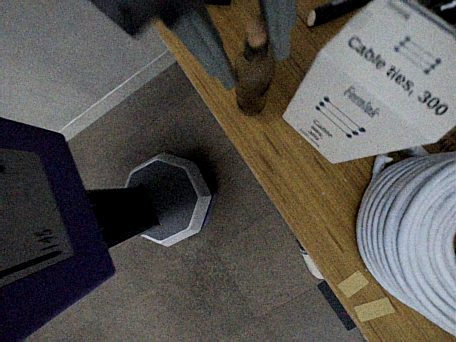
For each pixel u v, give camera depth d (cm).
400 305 16.6
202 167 86.4
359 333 81.3
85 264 24.5
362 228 15.4
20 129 25.1
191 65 21.6
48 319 18.6
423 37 8.7
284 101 19.6
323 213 18.2
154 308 96.3
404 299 13.3
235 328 89.4
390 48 8.9
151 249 98.9
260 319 88.0
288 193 18.8
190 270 94.9
